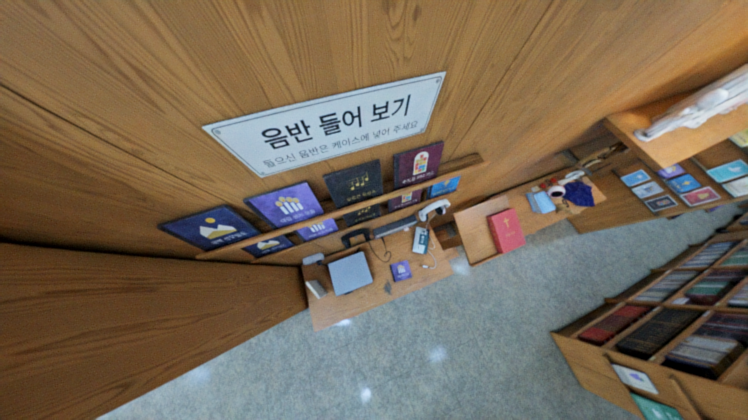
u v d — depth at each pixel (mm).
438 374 1624
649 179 1533
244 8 135
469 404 1536
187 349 405
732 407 773
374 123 292
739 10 357
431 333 1758
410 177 468
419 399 1547
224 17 135
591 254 2106
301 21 154
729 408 783
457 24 202
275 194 358
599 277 1997
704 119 662
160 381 335
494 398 1554
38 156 163
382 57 207
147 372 321
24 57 110
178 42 137
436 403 1537
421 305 1860
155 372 333
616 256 2099
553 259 2076
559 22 243
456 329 1776
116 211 262
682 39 386
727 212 2375
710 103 495
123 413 1426
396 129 325
